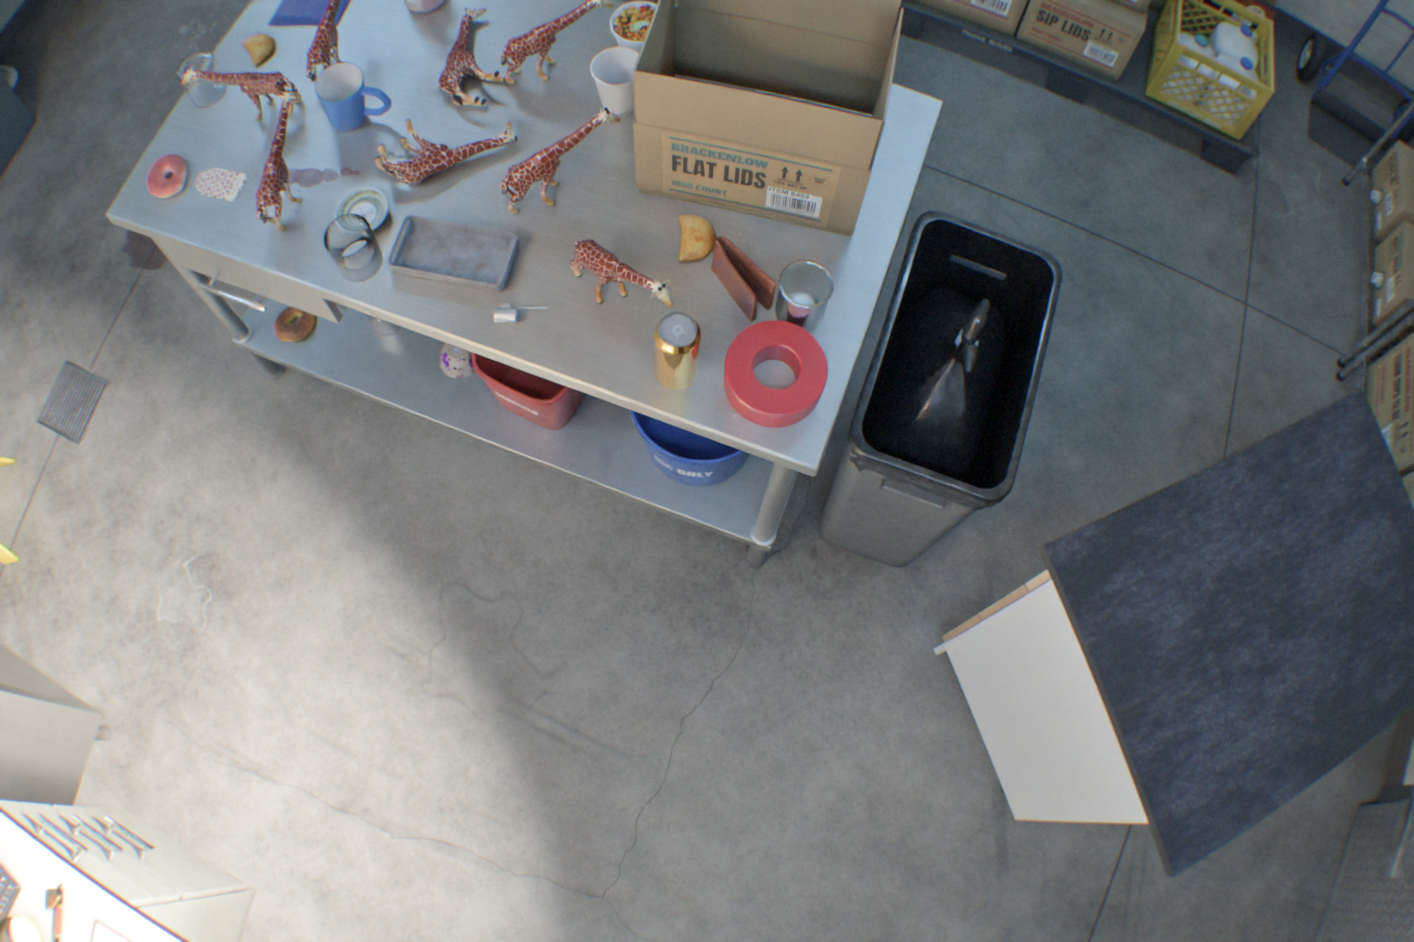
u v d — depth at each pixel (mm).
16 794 1798
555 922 2181
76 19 2992
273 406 2538
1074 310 2659
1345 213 2813
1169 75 2631
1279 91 2956
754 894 2210
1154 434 2558
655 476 2234
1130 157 2824
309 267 1659
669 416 1593
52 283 2649
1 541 2407
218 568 2408
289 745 2284
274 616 2377
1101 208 2762
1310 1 2849
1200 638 1546
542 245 1674
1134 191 2786
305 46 1811
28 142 2818
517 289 1649
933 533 2073
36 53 2949
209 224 1687
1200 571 1580
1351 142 2906
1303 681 1522
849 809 2272
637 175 1656
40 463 2478
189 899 1803
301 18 1826
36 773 1874
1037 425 2558
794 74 1699
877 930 2185
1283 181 2834
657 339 1466
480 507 2470
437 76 1782
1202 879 2206
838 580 2433
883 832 2256
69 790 2032
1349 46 2625
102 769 2237
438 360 2306
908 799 2280
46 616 2350
